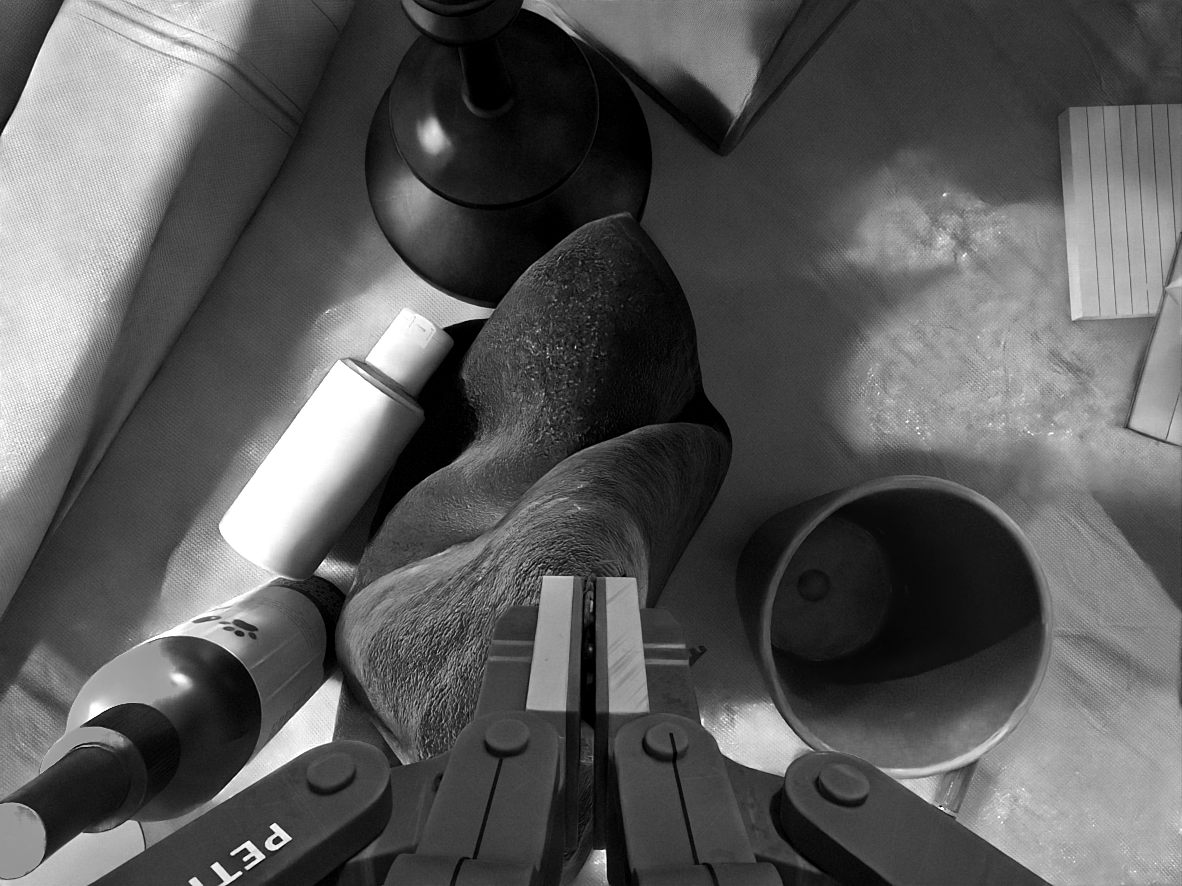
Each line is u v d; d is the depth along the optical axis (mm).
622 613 115
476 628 166
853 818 76
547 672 100
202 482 351
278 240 355
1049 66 375
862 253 369
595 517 174
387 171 333
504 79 268
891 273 369
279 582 322
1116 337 374
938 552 320
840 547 358
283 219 355
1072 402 373
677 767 83
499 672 107
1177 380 365
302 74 331
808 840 77
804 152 368
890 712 305
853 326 368
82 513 348
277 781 80
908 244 370
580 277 293
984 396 370
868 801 79
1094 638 371
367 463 317
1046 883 69
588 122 289
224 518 318
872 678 334
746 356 365
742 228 366
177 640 226
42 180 300
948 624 319
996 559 286
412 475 349
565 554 151
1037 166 374
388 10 359
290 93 331
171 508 350
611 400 295
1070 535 371
